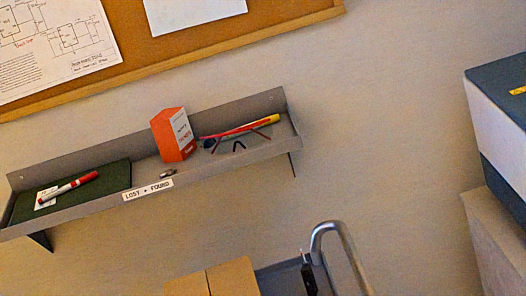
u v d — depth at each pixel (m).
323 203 2.072
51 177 1.989
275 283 1.940
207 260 2.091
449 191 2.091
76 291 2.087
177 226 2.057
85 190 1.873
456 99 2.020
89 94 1.924
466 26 1.968
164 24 1.892
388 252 2.127
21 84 1.906
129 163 1.981
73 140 1.970
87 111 1.952
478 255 2.066
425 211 2.102
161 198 2.032
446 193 2.092
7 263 2.049
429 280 2.162
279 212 2.069
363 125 2.020
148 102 1.958
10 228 1.793
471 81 1.868
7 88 1.905
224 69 1.950
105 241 2.053
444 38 1.972
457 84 2.009
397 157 2.052
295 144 1.791
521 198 1.740
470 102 1.917
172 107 1.967
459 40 1.977
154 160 1.963
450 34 1.970
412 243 2.125
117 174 1.903
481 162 2.075
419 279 2.158
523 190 1.699
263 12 1.909
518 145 1.640
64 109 1.946
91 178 1.912
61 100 1.923
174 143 1.894
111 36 1.891
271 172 2.036
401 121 2.025
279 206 2.064
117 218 2.038
